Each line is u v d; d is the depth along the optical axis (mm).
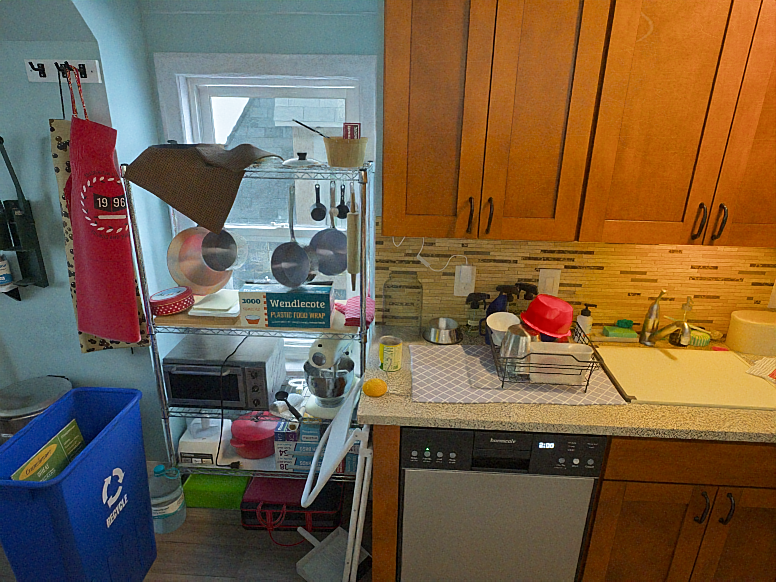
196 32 2034
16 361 2234
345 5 1949
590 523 1575
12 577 1936
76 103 1829
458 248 1893
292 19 1998
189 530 2165
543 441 1447
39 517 1422
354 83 2138
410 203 1533
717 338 1910
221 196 1809
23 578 1527
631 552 1589
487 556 1617
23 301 2126
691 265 1868
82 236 1848
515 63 1374
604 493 1505
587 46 1350
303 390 2443
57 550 1470
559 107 1415
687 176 1461
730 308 1918
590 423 1406
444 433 1456
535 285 1880
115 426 1663
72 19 1676
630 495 1502
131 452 1776
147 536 1939
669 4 1313
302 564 1991
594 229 1522
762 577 1596
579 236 1532
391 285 1960
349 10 1968
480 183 1493
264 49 2042
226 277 2196
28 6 1640
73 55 1772
